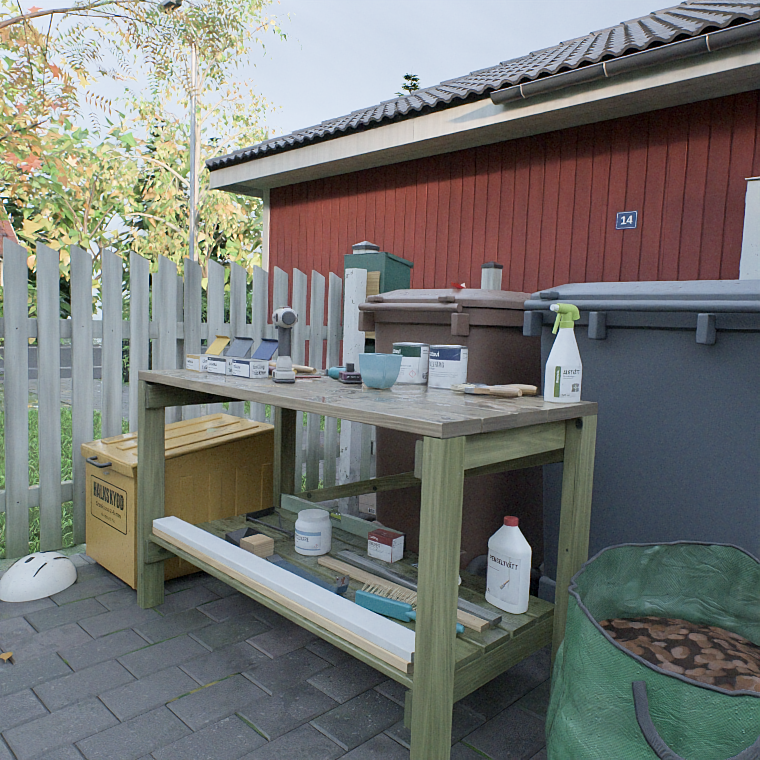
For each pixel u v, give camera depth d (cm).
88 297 237.3
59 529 237.5
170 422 265.0
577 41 714.7
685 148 423.5
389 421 123.2
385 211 617.9
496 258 531.2
